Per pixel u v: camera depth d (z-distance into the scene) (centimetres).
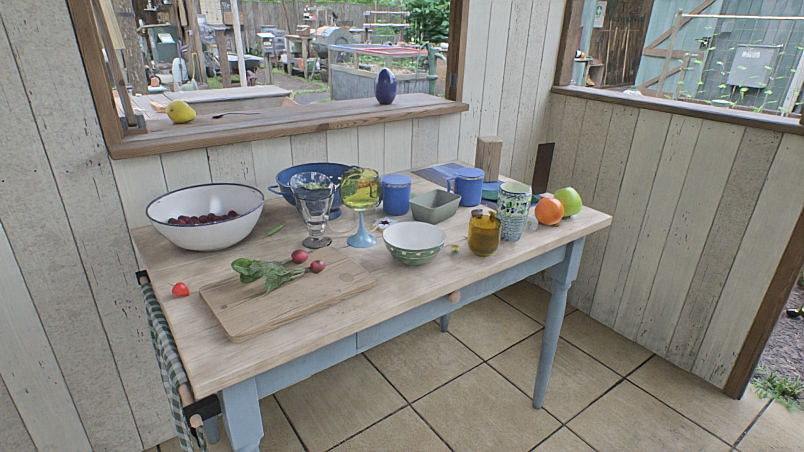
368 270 103.3
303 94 792.1
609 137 189.8
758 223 153.8
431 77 554.1
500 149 153.5
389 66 558.8
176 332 82.3
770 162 147.1
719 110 156.5
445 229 123.6
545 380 161.4
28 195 105.5
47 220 109.5
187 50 875.0
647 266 189.7
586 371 186.3
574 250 136.9
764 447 154.7
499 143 152.4
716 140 158.1
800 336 209.7
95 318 124.2
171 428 151.1
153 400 143.5
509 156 204.0
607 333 209.0
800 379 184.7
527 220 122.1
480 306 226.4
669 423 163.2
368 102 170.1
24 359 117.5
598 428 160.7
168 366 89.5
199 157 125.0
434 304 108.9
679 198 173.0
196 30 795.3
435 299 108.5
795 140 140.6
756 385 178.8
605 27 891.3
